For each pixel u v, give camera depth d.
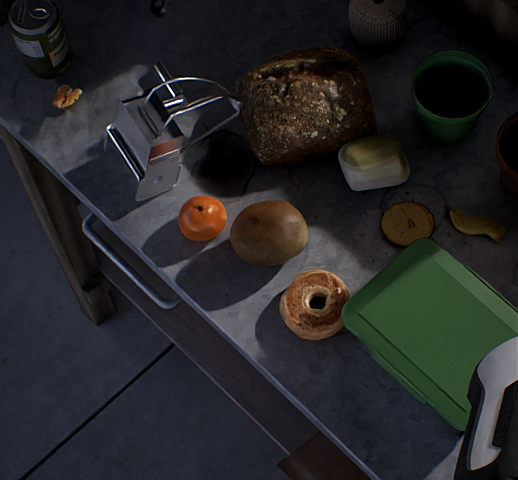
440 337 1.631
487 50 1.888
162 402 2.637
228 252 1.786
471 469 1.031
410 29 1.904
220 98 1.819
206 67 1.890
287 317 1.721
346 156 1.767
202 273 1.776
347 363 1.725
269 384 2.413
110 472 2.588
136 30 1.915
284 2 1.926
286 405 2.398
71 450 2.606
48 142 1.852
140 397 2.642
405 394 1.708
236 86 1.834
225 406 2.631
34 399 2.645
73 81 1.887
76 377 2.660
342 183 1.819
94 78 1.888
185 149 1.786
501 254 1.775
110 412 2.632
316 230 1.794
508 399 1.092
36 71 1.858
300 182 1.821
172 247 1.790
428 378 1.614
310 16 1.916
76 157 1.843
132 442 2.609
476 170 1.821
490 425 1.073
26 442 2.614
